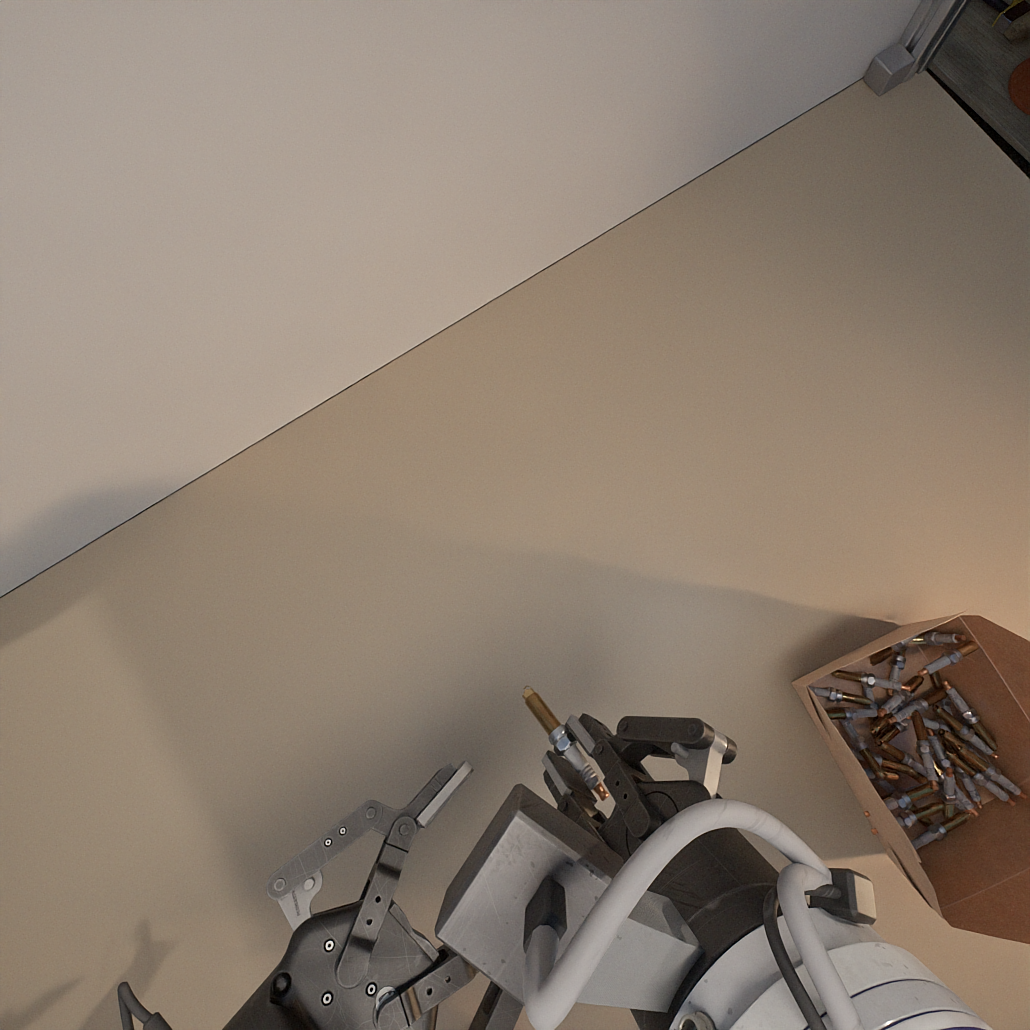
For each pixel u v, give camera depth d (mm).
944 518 696
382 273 628
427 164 534
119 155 387
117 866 690
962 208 769
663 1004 184
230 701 717
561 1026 626
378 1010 259
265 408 725
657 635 695
